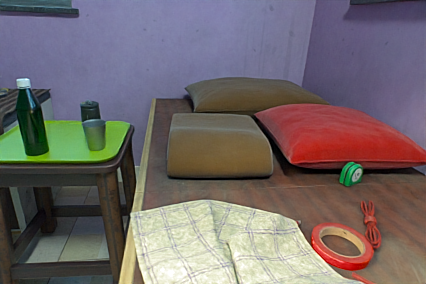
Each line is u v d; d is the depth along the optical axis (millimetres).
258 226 535
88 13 1353
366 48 1099
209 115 1009
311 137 787
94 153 876
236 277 447
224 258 458
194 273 427
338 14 1275
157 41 1440
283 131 871
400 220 634
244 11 1440
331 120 866
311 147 764
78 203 1490
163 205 650
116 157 866
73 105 1506
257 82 1307
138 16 1385
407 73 913
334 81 1311
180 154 741
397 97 953
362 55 1122
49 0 1432
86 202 1501
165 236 548
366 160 778
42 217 1190
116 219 895
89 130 855
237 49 1507
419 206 687
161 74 1505
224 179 769
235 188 729
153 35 1427
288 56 1558
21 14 1318
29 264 949
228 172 743
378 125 845
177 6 1391
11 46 1363
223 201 674
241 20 1455
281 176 796
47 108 1423
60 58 1411
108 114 1549
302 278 444
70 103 1500
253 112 1179
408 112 910
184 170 736
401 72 936
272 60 1554
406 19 914
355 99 1166
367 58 1094
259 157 750
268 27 1486
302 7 1470
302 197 703
